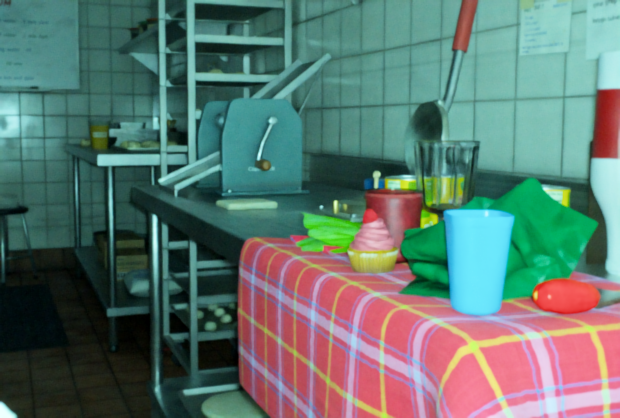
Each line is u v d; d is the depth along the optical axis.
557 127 1.501
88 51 5.389
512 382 0.673
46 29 5.261
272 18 3.057
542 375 0.693
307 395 1.003
